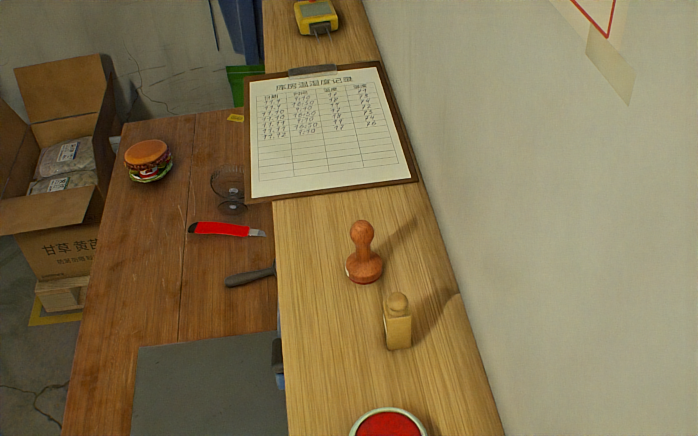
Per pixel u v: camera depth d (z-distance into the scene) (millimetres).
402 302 610
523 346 492
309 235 778
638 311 297
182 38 2387
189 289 1335
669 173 255
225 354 1179
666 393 275
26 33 2262
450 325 670
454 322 673
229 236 1445
